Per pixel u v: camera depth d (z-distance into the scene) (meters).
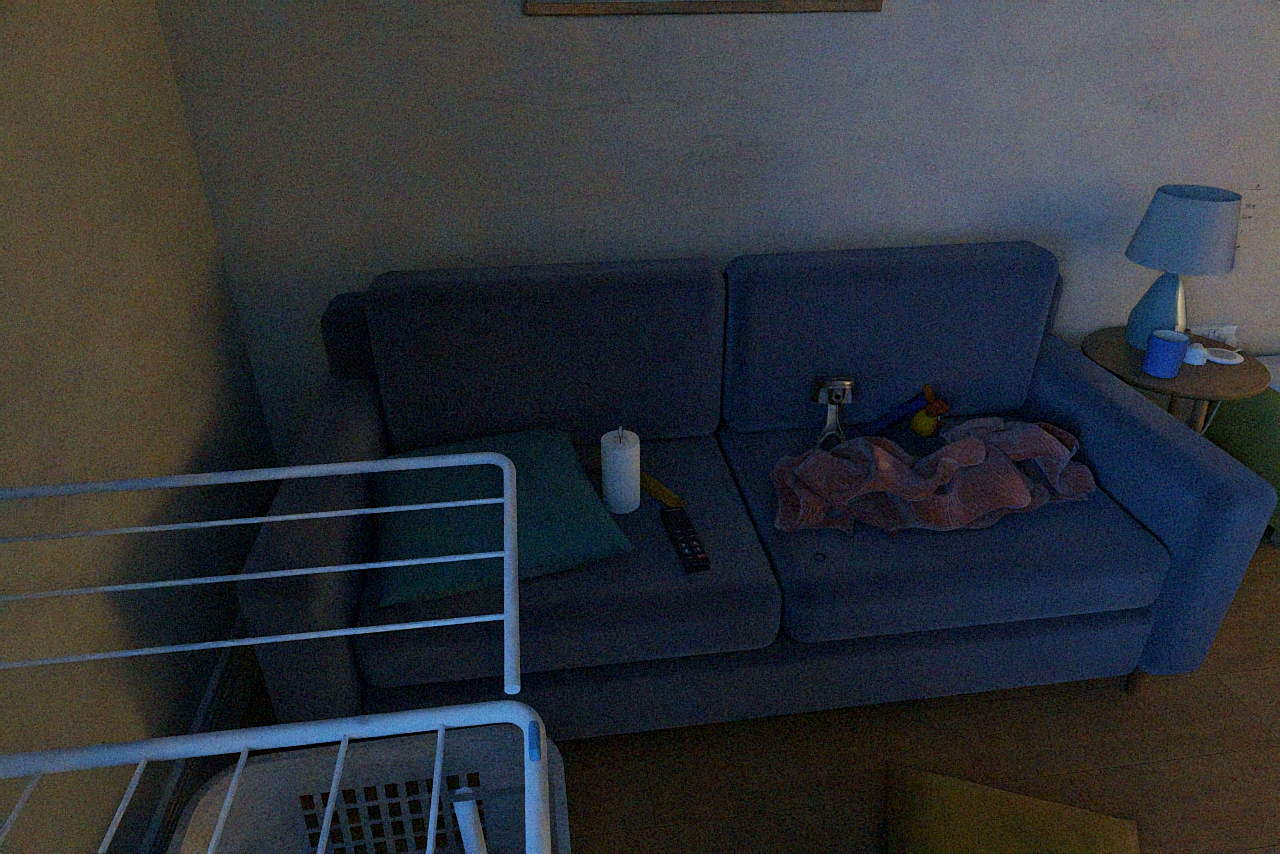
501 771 1.385
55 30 1.239
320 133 1.742
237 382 1.874
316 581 1.260
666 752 1.640
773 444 1.836
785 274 1.683
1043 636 1.553
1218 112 1.993
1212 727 1.686
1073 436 1.644
